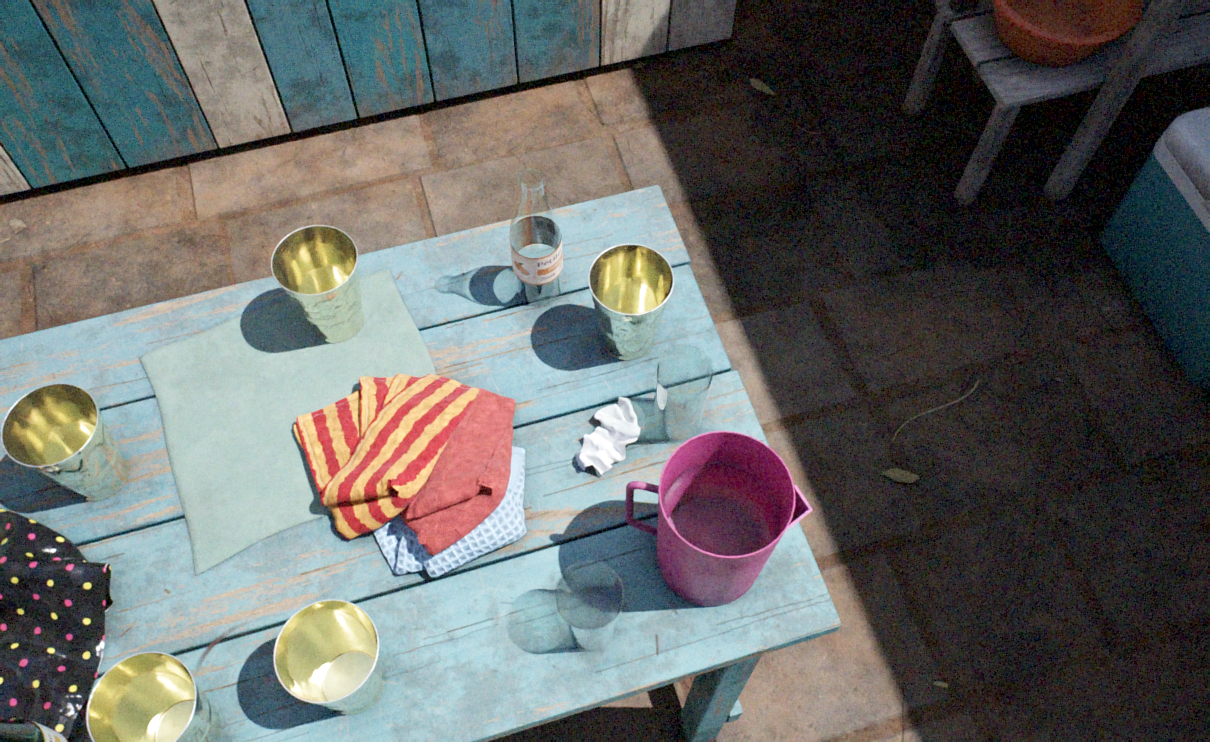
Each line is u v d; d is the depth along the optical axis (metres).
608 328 1.205
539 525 1.169
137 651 1.096
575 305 1.307
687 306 1.309
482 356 1.270
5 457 1.198
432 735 1.061
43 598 1.090
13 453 1.077
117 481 1.168
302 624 1.006
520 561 1.149
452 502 1.103
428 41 2.216
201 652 1.097
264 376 1.252
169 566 1.140
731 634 1.114
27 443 1.113
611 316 1.169
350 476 1.136
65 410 1.136
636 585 1.138
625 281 1.247
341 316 1.220
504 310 1.302
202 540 1.153
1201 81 2.444
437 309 1.302
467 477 1.109
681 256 1.345
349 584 1.134
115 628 1.107
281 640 0.983
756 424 1.233
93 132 2.156
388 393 1.211
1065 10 2.130
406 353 1.269
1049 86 2.033
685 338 1.287
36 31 1.925
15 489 1.180
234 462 1.198
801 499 0.996
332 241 1.219
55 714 1.052
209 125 2.235
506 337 1.283
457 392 1.212
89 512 1.168
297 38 2.110
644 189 1.396
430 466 1.135
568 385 1.253
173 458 1.199
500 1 2.183
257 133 2.290
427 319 1.295
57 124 2.113
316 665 1.062
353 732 1.061
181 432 1.214
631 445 1.217
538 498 1.184
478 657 1.099
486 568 1.144
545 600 1.129
